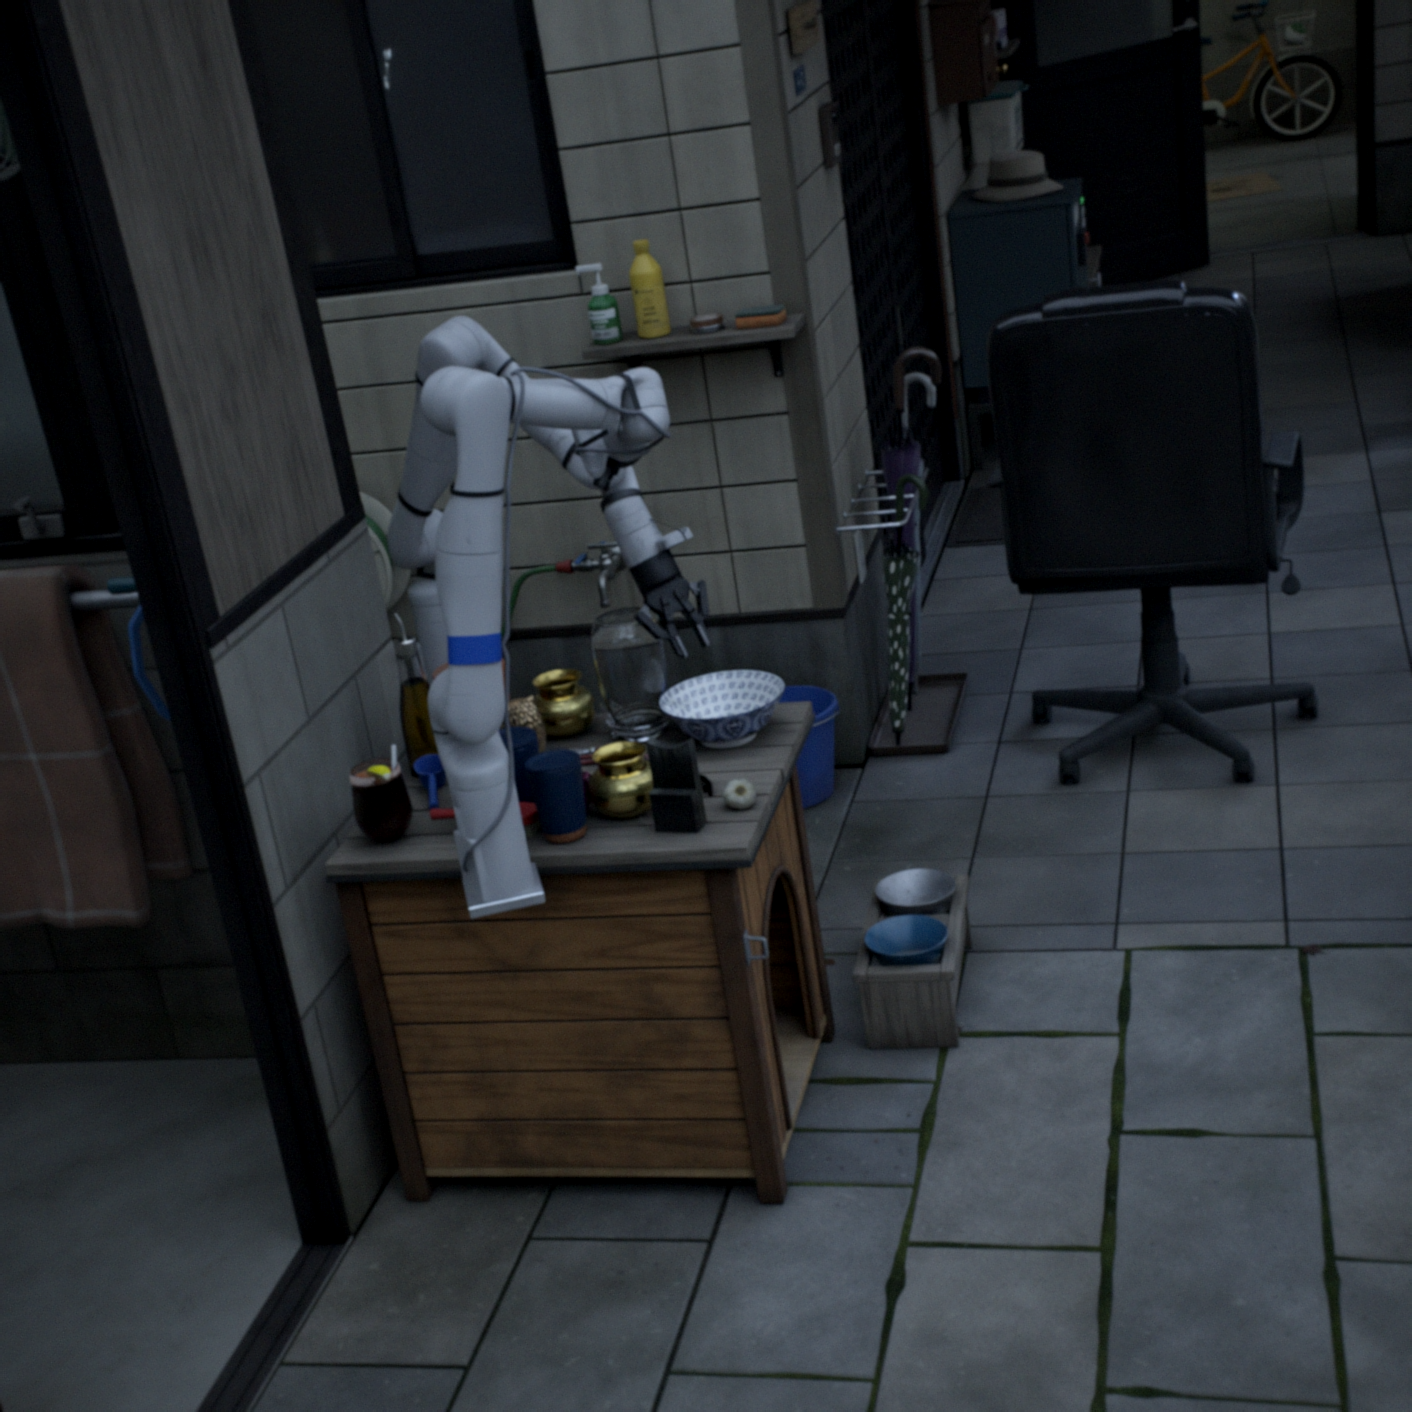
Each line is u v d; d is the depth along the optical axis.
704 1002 3.270
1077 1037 3.700
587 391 2.948
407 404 4.843
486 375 2.807
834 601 4.782
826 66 4.913
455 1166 3.505
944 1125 3.510
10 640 3.565
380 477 4.929
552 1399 3.034
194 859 3.943
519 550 4.919
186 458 3.080
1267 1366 2.885
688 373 4.659
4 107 2.842
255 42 3.386
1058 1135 3.438
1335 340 7.871
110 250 2.917
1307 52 11.902
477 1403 3.053
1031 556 4.443
